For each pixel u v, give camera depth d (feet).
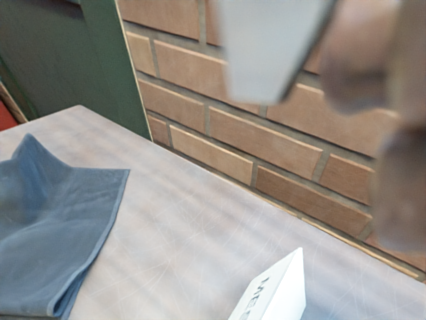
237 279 0.568
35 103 2.926
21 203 0.601
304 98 0.989
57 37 1.800
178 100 1.410
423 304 0.549
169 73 1.316
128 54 1.408
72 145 0.862
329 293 0.556
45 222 0.626
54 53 1.965
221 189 0.754
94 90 1.982
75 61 1.869
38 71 2.333
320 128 1.033
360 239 1.314
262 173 1.405
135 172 0.787
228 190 0.753
